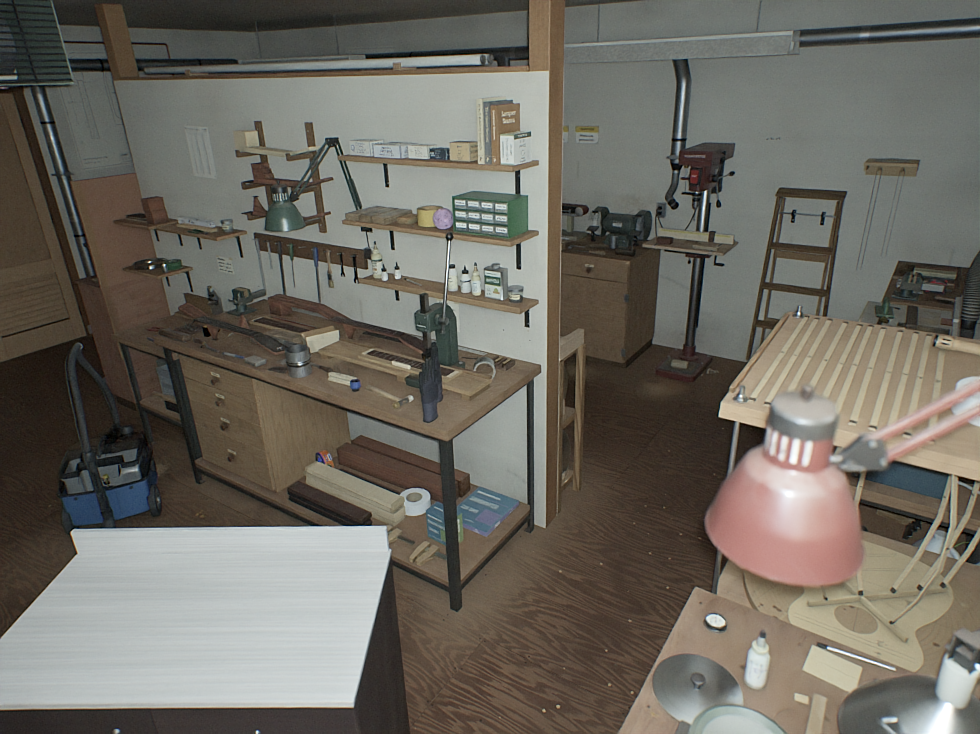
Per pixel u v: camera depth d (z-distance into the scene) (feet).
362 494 10.512
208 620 5.473
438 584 9.300
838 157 13.985
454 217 8.971
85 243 18.447
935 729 3.226
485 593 9.575
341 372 9.657
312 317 11.877
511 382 9.178
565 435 11.266
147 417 13.644
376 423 12.403
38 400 15.846
